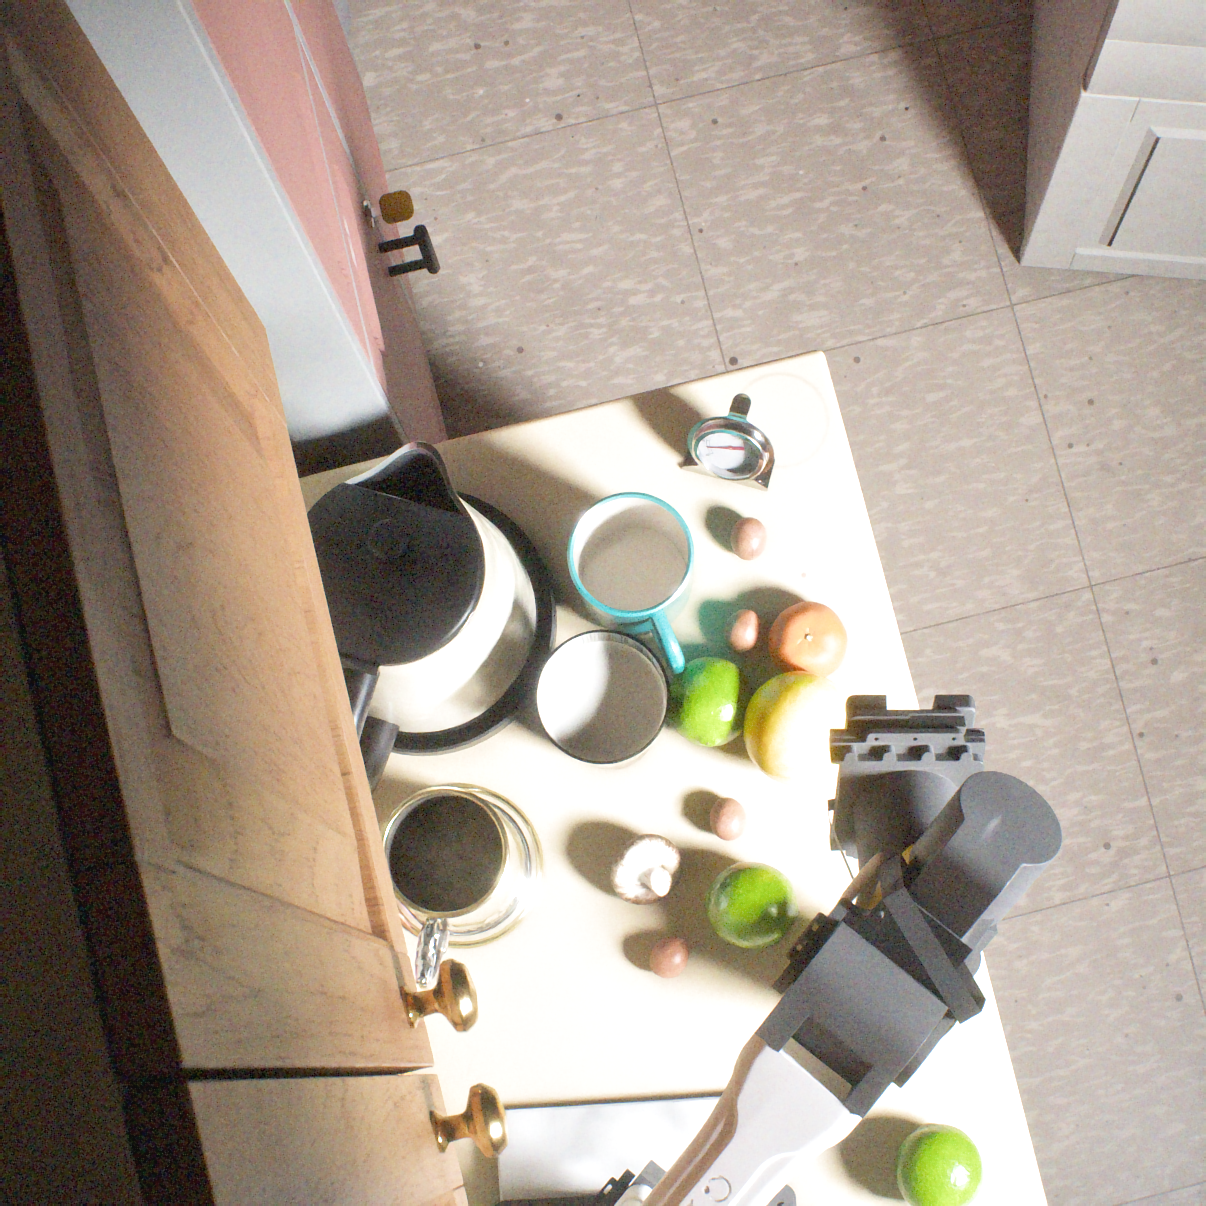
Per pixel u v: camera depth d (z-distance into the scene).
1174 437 2.771
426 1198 1.118
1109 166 2.477
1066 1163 2.653
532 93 2.861
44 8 0.876
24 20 0.830
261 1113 0.778
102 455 0.807
